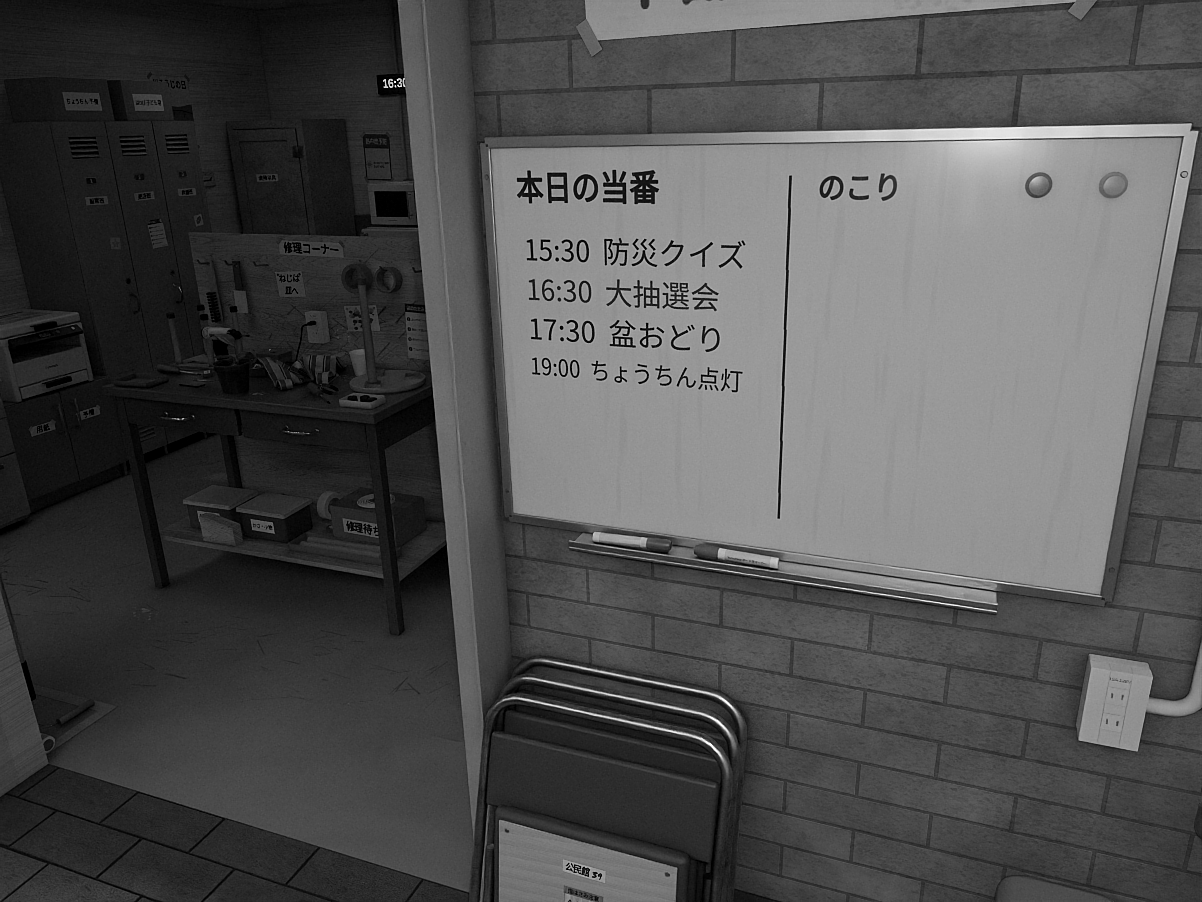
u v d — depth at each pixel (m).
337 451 3.795
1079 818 1.364
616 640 1.566
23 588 3.727
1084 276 1.119
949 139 1.121
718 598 1.466
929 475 1.268
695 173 1.250
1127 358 1.131
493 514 1.538
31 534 4.235
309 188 5.877
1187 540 1.184
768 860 1.601
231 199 6.083
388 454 3.702
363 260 3.446
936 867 1.481
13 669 2.545
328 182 6.036
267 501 3.631
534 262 1.381
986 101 1.107
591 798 1.499
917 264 1.185
